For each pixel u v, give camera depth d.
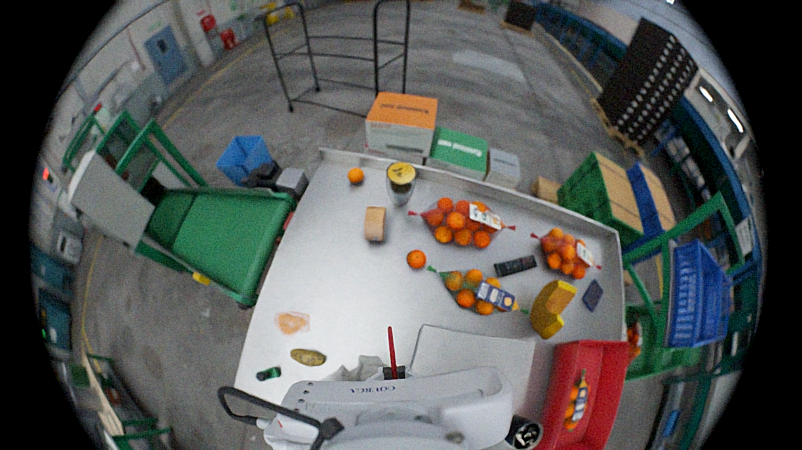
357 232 0.705
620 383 0.385
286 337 0.564
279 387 0.500
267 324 0.574
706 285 0.340
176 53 2.460
